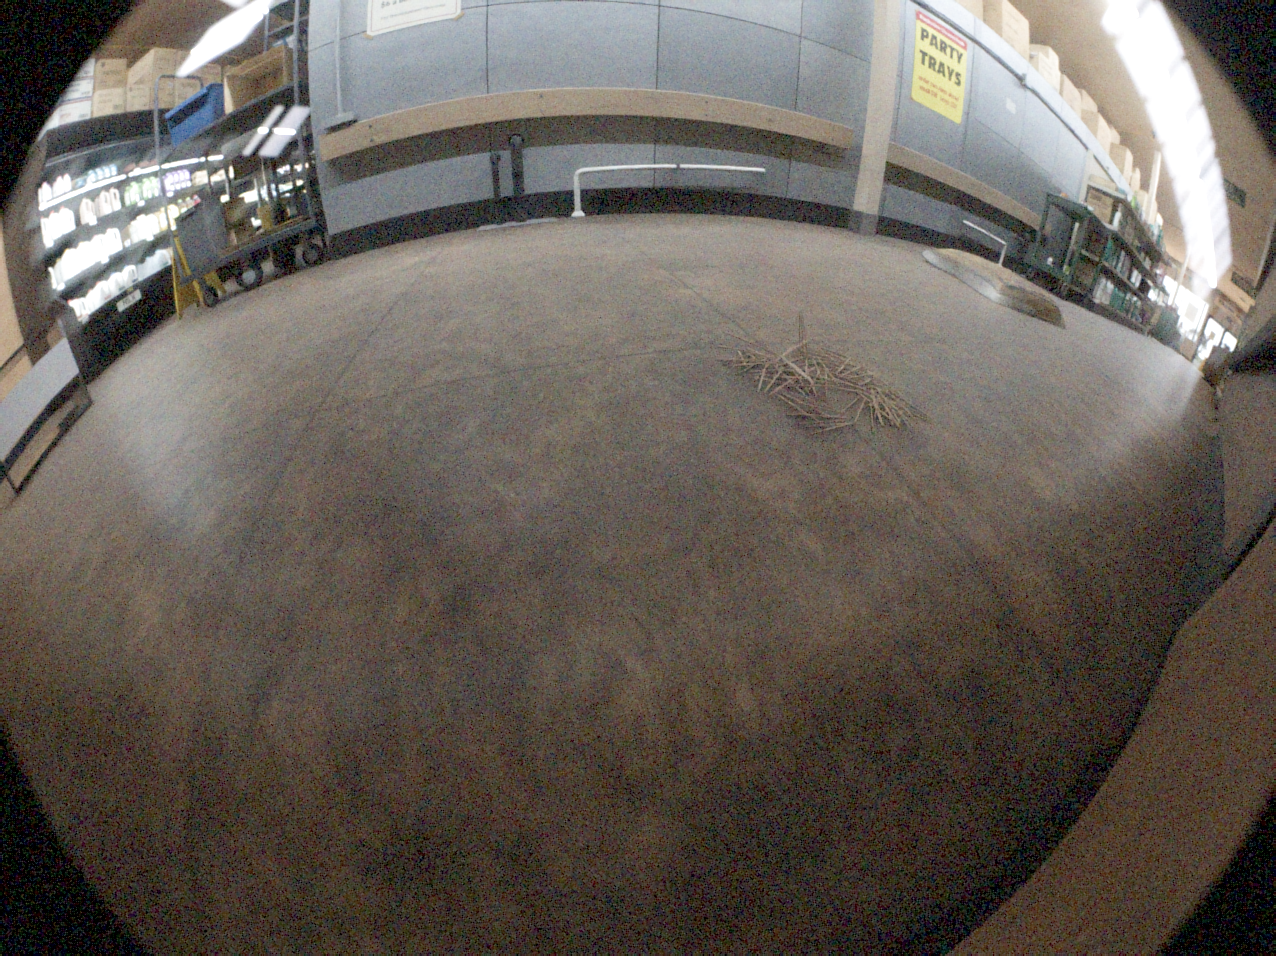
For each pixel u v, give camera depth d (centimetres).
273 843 9.9
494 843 13.7
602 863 13.6
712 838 14.6
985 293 113.9
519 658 21.7
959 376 53.3
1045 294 106.0
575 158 153.2
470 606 24.0
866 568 26.8
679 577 26.4
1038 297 105.5
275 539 26.3
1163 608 19.4
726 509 31.1
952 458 37.0
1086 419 48.3
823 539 28.9
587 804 15.8
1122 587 22.6
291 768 13.9
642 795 16.3
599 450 36.2
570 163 154.3
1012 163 185.5
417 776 15.7
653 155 160.9
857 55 131.8
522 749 17.7
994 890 8.2
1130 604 21.0
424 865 12.1
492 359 50.1
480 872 12.4
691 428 39.0
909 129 166.5
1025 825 11.4
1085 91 162.7
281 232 123.6
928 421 41.8
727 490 32.7
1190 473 38.6
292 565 24.7
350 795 13.9
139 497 27.7
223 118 68.7
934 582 25.6
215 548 24.5
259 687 16.9
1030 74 124.5
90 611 13.9
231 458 34.3
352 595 23.6
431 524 29.0
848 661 21.6
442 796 15.1
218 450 35.5
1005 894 7.2
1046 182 198.5
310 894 8.6
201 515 27.2
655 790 16.5
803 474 34.4
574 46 114.9
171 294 165.9
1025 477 35.1
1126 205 151.3
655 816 15.5
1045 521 29.9
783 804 15.7
